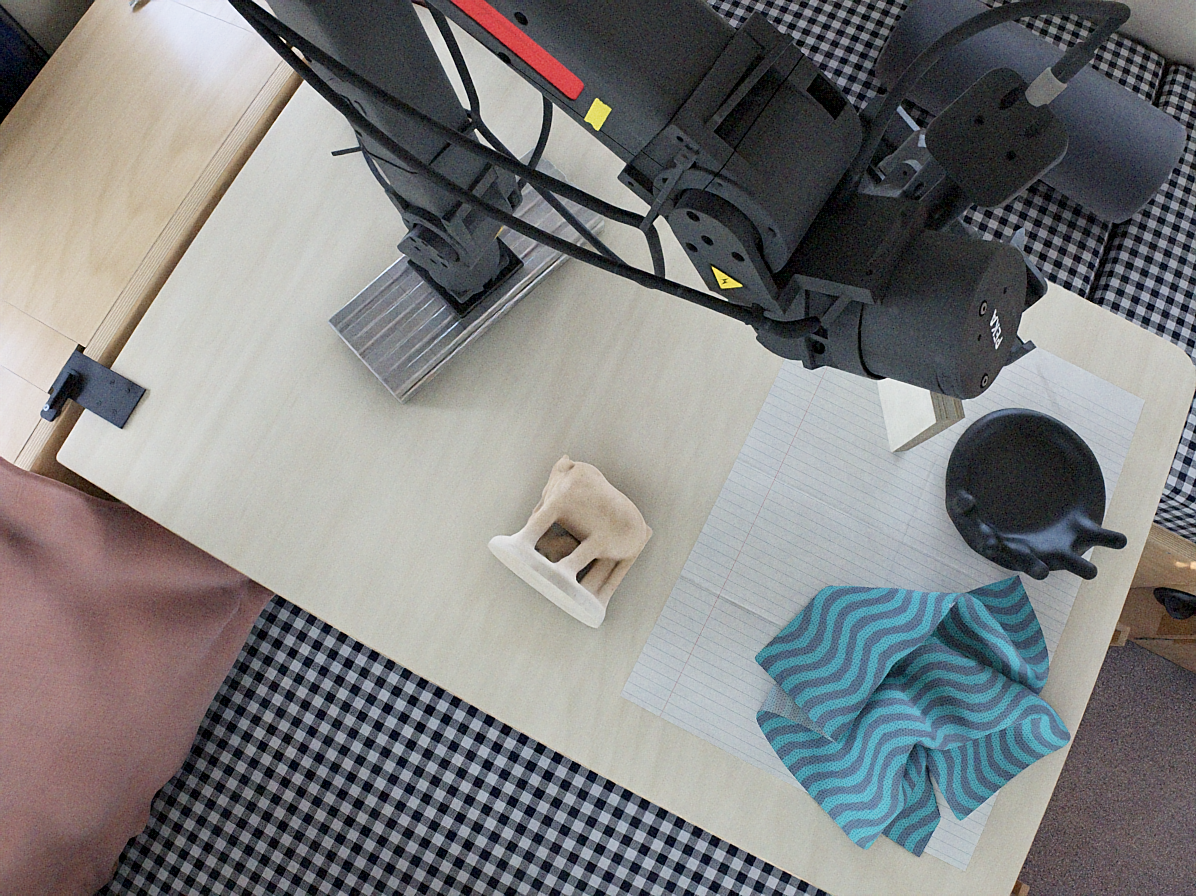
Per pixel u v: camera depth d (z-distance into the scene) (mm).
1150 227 949
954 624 610
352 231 704
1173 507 902
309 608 631
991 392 660
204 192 716
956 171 334
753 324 327
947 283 288
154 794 798
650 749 604
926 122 983
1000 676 592
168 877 804
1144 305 926
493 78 737
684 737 605
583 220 668
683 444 656
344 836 814
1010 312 312
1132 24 1011
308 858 810
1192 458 884
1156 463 645
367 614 630
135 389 672
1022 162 320
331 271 696
